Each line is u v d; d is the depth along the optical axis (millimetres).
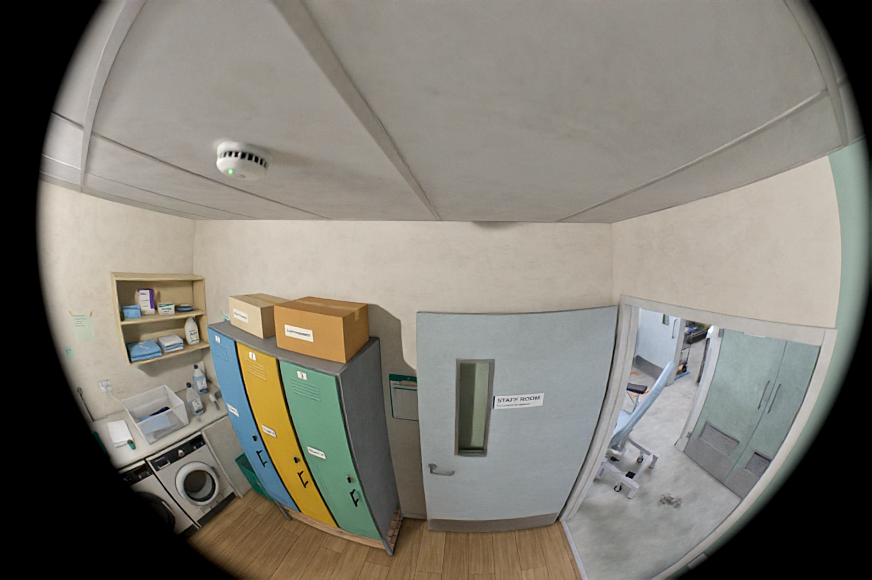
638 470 978
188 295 1144
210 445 525
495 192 655
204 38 84
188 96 140
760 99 93
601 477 1039
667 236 728
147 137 159
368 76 203
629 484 783
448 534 722
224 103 183
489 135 335
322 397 653
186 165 318
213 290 1212
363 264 1199
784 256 187
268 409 640
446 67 197
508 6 123
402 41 161
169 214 992
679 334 2350
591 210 860
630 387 1617
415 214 1036
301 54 154
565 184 552
